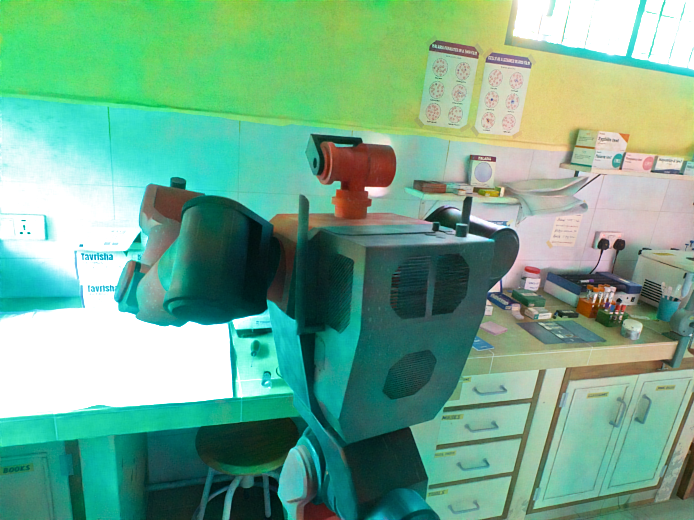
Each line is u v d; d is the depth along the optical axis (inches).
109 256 58.65
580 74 75.37
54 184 58.28
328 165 26.23
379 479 26.47
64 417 40.24
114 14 54.69
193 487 77.81
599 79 76.70
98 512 46.50
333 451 27.34
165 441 74.76
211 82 60.00
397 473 27.07
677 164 79.26
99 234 57.23
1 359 46.46
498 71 70.84
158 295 26.58
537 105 74.89
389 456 27.42
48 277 61.63
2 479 42.47
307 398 26.31
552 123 76.79
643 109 81.23
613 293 74.55
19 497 43.52
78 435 41.16
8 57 53.10
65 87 55.61
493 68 70.45
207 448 55.42
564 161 79.48
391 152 27.67
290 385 28.85
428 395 26.12
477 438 65.67
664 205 89.50
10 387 42.38
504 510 72.74
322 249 23.72
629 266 92.11
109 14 54.55
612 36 78.80
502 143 74.80
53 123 56.12
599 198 84.32
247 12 58.62
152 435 73.73
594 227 86.22
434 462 64.74
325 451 28.34
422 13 64.97
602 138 73.28
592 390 69.48
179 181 40.58
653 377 72.68
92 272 58.67
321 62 63.17
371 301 20.82
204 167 62.82
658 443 78.90
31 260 60.36
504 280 84.14
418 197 67.82
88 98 56.61
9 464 42.20
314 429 29.58
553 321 70.72
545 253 84.86
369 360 22.24
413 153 70.96
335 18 61.83
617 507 81.92
